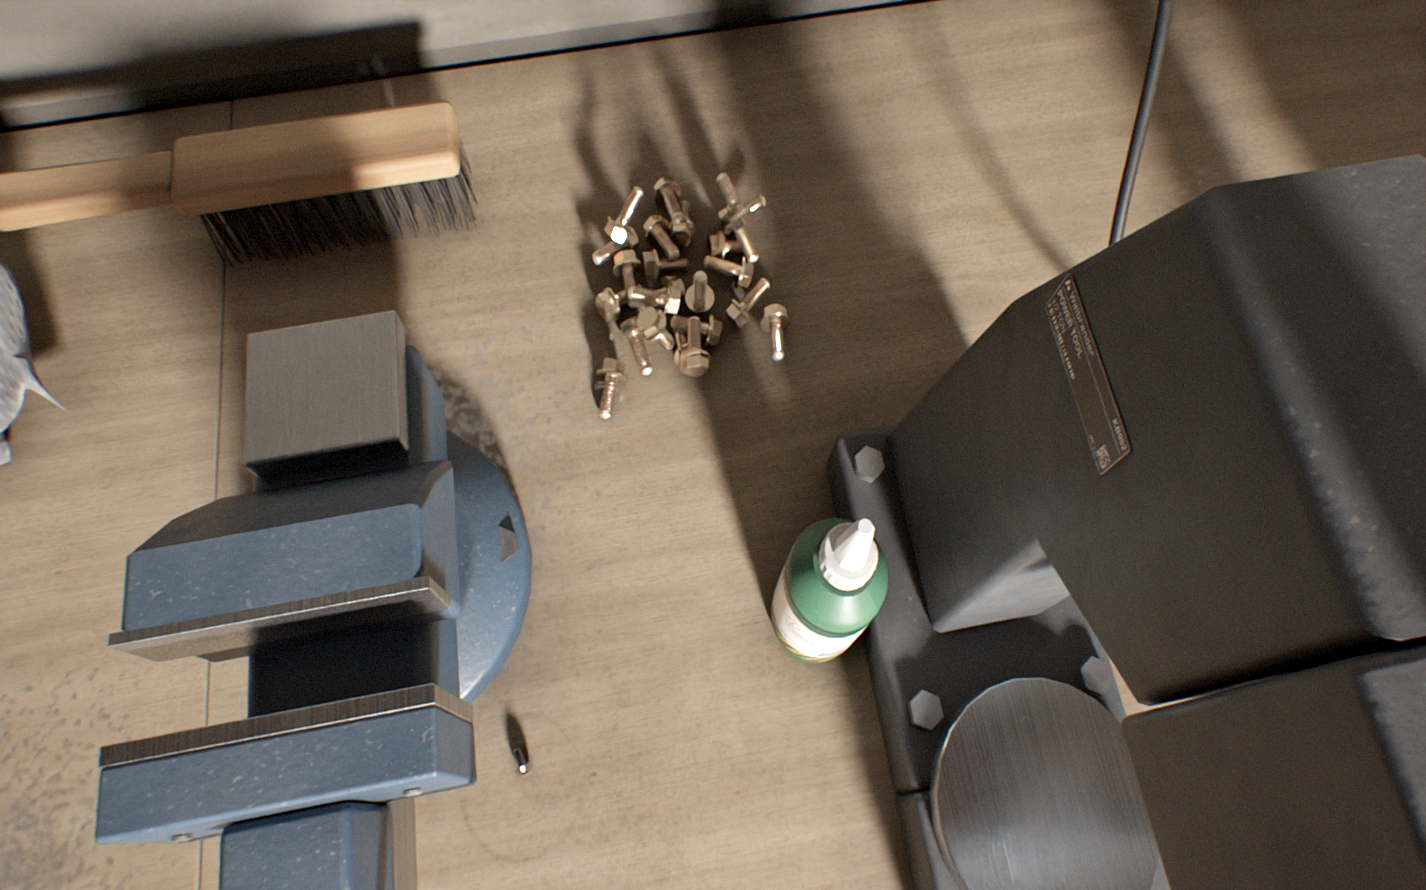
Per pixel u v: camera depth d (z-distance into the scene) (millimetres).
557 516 463
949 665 398
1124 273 213
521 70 567
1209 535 194
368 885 297
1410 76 569
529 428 481
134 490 467
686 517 464
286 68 550
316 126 473
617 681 434
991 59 572
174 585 302
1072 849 361
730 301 494
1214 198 185
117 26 505
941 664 398
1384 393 169
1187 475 199
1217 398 186
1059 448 257
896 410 485
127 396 486
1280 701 171
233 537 308
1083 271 232
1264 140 551
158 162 464
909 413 393
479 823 411
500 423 481
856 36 578
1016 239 524
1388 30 582
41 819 411
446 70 567
